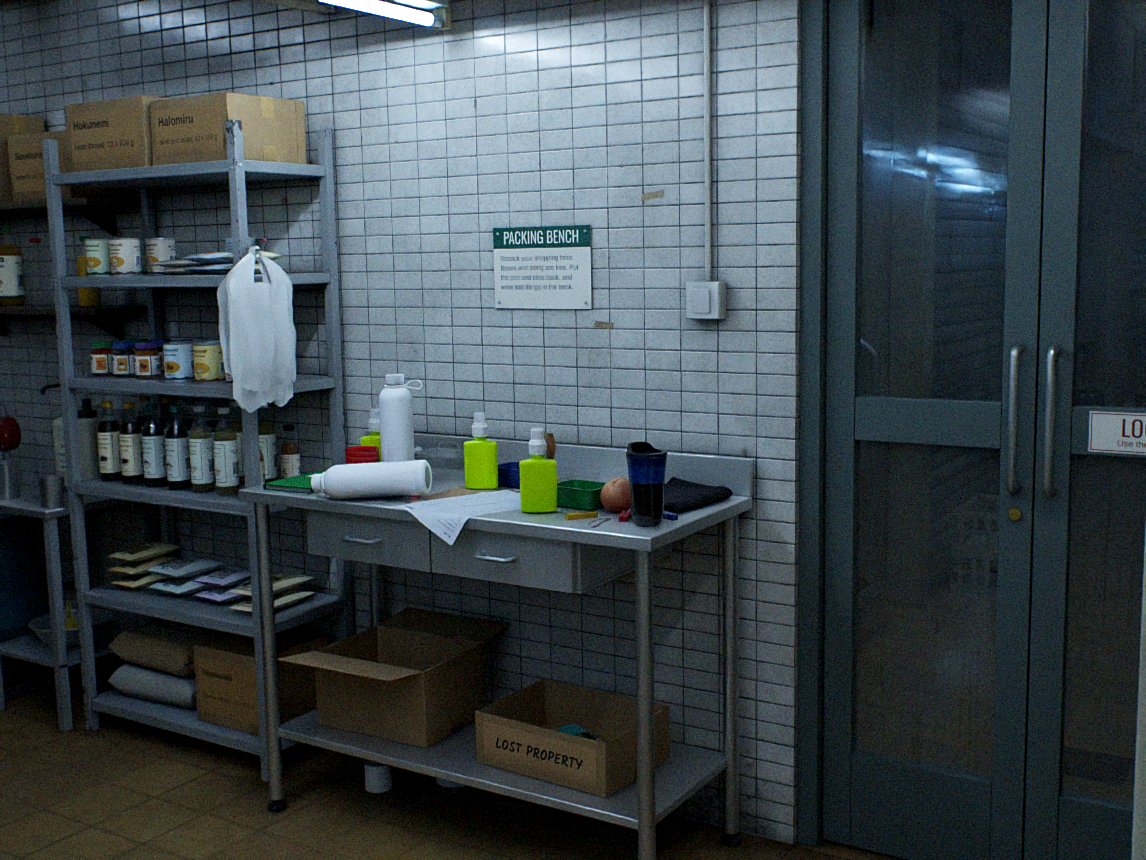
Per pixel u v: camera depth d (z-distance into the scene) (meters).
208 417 3.979
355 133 3.514
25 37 4.233
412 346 3.498
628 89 3.040
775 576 2.989
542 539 2.732
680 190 2.999
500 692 3.481
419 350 3.487
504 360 3.336
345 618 3.709
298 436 3.777
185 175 3.403
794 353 2.894
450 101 3.327
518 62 3.198
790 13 2.800
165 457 3.701
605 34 3.055
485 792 3.388
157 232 4.001
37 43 4.203
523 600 3.399
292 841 3.122
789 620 2.984
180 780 3.504
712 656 3.107
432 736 3.143
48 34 4.167
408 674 3.053
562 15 3.113
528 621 3.399
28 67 4.244
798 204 2.855
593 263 3.152
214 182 3.717
